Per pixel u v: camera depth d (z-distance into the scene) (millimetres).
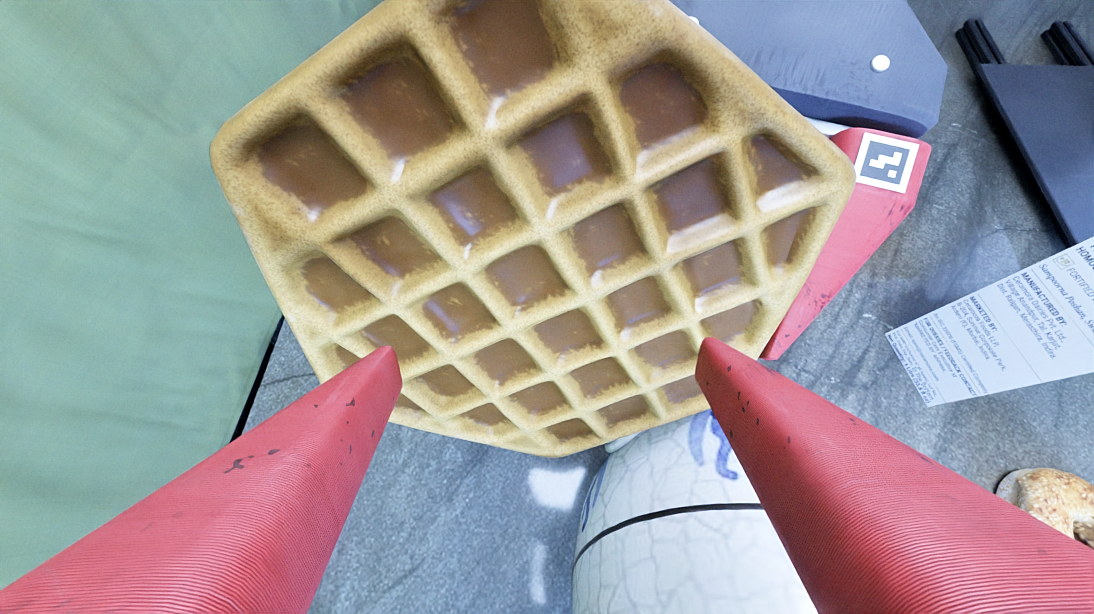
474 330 142
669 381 162
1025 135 465
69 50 229
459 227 116
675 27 84
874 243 145
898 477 60
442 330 140
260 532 55
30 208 220
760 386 84
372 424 88
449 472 346
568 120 99
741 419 85
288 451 66
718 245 121
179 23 293
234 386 358
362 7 520
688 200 116
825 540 61
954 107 521
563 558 320
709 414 208
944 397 350
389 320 139
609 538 190
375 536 327
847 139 148
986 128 506
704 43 86
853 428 71
